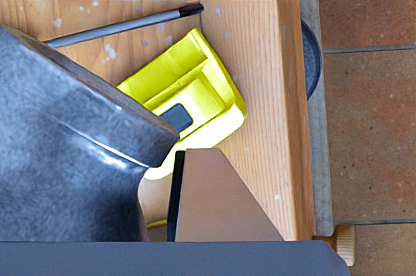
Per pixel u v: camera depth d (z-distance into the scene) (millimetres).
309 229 576
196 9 426
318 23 878
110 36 444
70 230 115
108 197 120
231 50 434
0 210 113
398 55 1267
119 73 450
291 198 454
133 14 438
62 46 440
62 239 115
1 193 112
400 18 1249
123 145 115
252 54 433
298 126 505
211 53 417
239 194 111
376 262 1381
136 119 115
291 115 466
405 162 1318
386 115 1300
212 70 420
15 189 112
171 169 438
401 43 1261
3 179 112
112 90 143
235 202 107
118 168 119
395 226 1355
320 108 907
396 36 1259
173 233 110
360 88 1295
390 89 1286
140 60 446
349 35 1272
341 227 584
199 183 117
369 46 1272
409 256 1367
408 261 1370
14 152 112
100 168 117
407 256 1367
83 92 111
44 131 112
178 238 93
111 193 120
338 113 1314
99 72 452
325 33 1279
